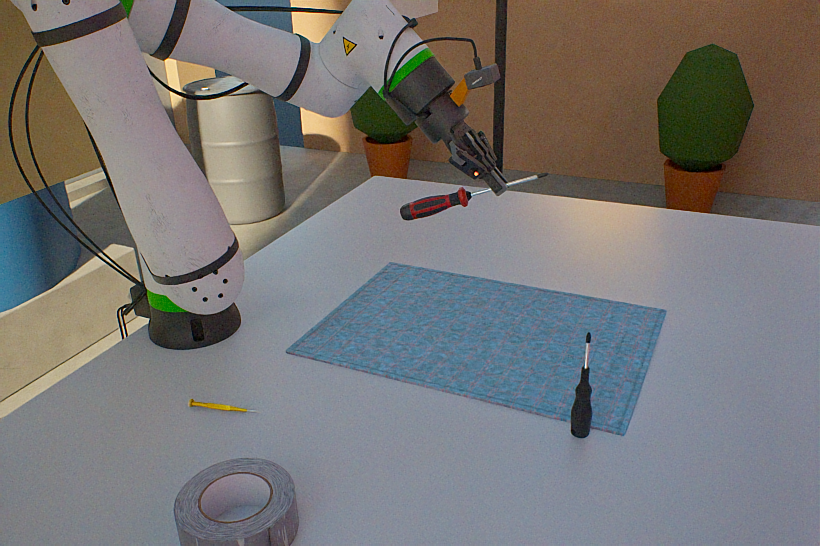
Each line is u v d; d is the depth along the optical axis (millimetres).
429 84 1088
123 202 943
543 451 952
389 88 1099
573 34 4315
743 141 4164
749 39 3945
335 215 1753
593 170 4598
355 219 1725
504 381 1092
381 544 817
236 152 3851
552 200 1804
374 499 881
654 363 1133
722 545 802
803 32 3828
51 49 836
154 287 1180
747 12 3898
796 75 3921
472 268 1462
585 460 934
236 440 991
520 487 893
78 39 826
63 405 1076
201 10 1046
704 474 904
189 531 777
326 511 865
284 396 1081
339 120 5225
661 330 1222
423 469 927
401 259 1511
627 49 4224
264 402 1068
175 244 957
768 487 881
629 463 927
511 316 1271
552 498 874
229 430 1011
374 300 1340
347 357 1166
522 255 1512
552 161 4686
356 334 1230
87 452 977
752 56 3972
